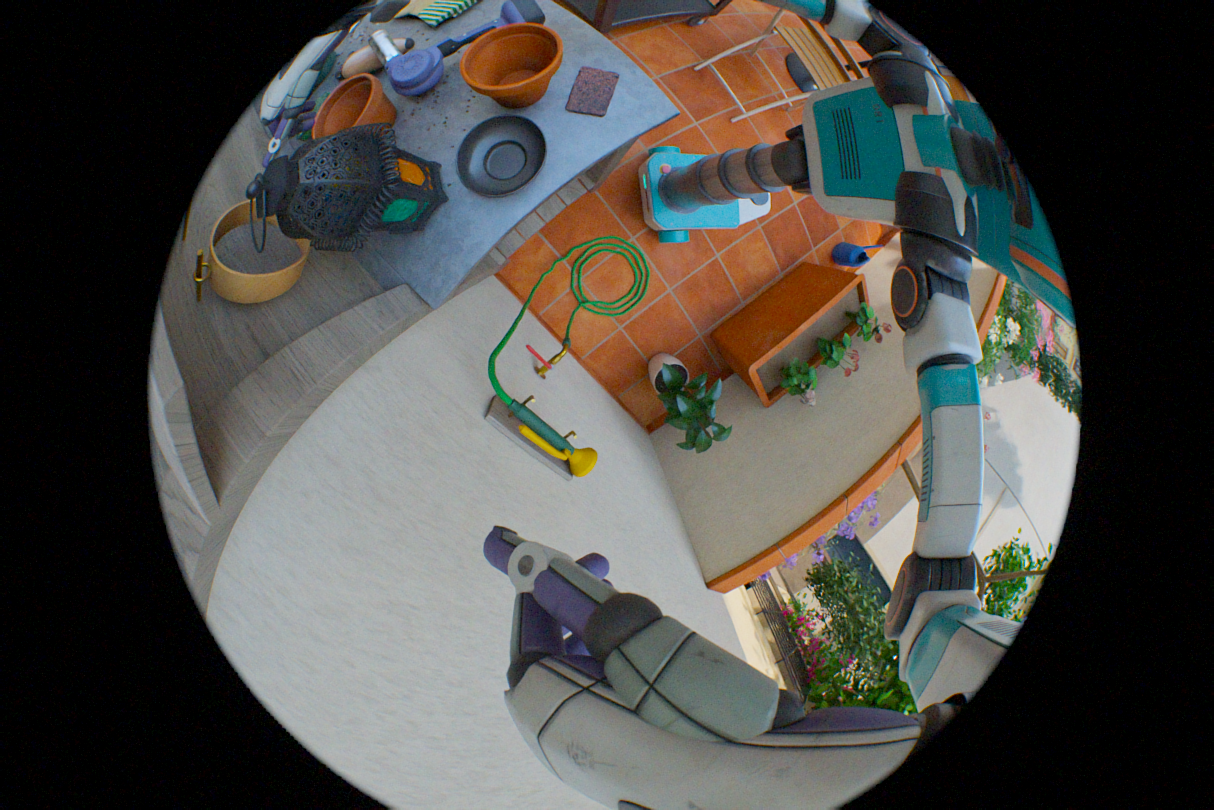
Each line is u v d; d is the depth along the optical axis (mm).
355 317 249
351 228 173
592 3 334
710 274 1304
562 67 233
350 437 244
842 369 1057
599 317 1341
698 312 1403
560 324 1328
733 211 951
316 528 149
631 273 1252
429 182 268
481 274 725
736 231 1197
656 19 426
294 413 141
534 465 562
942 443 145
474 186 305
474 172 299
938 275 149
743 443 1213
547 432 558
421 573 228
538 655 53
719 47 594
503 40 140
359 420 268
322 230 133
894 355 873
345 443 233
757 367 1101
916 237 153
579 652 93
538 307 1266
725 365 1597
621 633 51
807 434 1016
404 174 206
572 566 74
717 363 1582
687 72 711
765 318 1236
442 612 214
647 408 1664
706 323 1442
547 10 141
